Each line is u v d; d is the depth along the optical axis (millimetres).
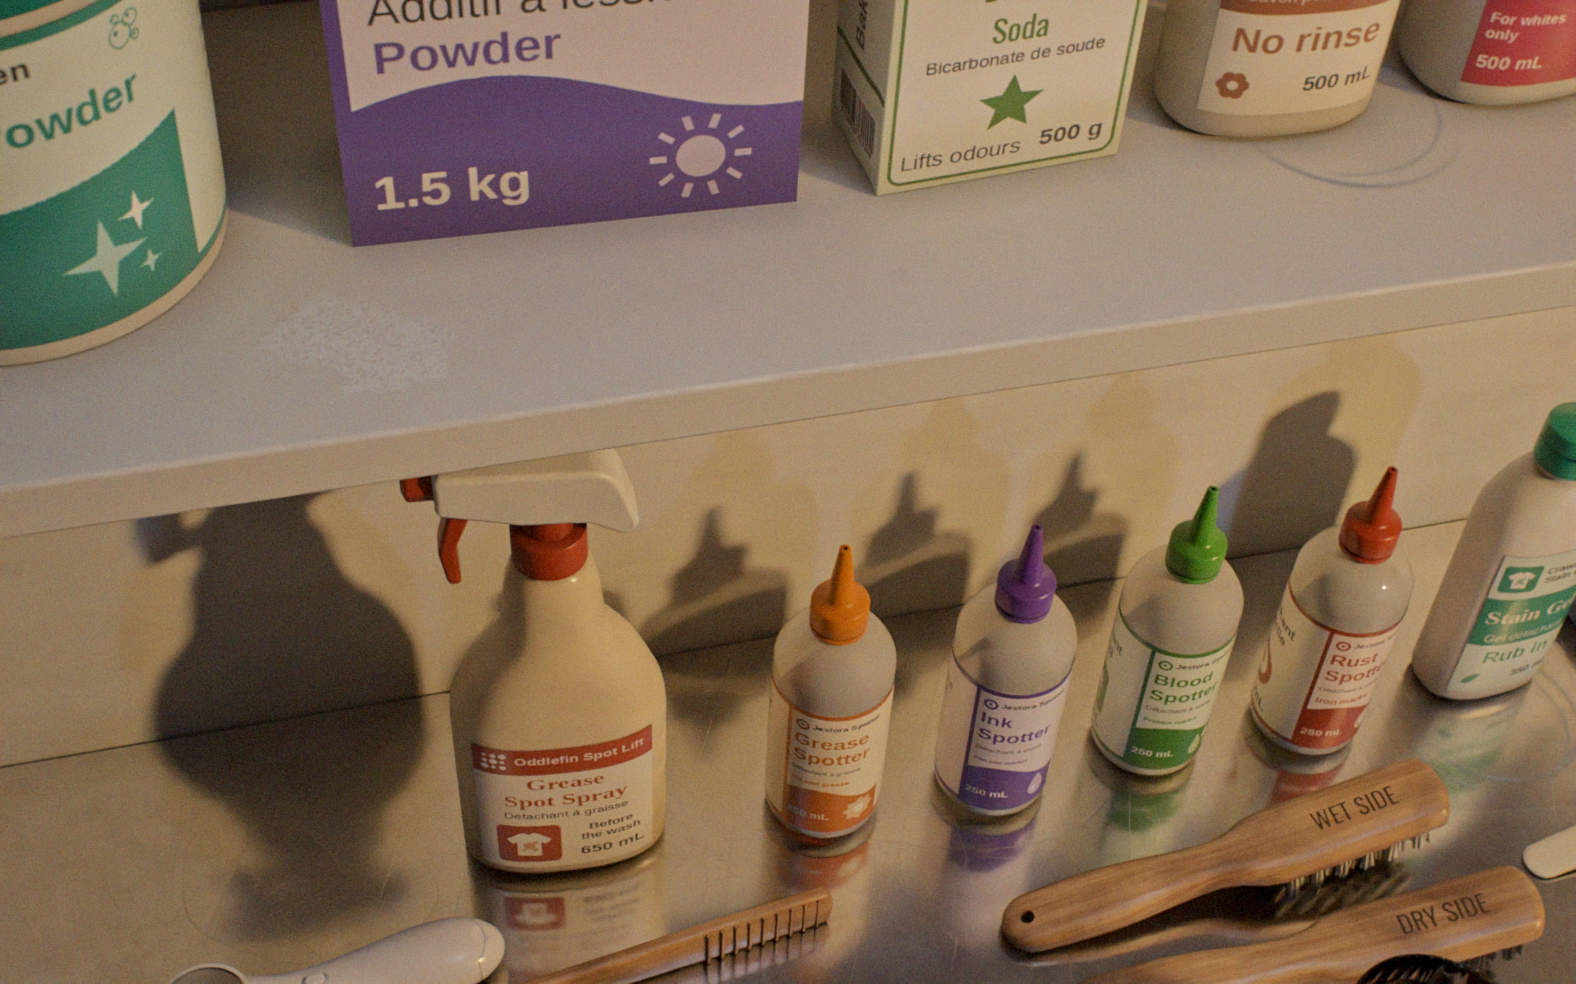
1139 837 1065
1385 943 986
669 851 1047
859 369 667
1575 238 726
